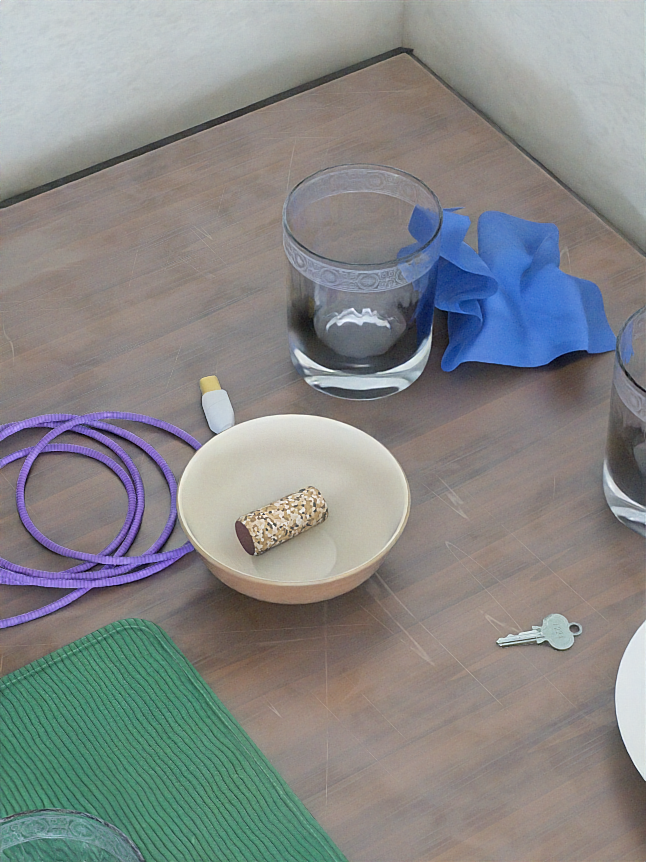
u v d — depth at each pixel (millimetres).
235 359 1196
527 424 1161
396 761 1003
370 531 1079
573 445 1150
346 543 1085
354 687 1034
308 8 1389
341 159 1324
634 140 1271
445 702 1028
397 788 992
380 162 1322
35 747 1003
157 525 1107
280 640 1054
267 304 1228
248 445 1094
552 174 1326
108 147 1364
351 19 1418
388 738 1012
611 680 1038
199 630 1058
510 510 1116
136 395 1175
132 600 1071
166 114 1375
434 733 1015
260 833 970
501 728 1017
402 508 1053
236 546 1082
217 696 1029
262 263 1254
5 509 1114
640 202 1292
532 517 1113
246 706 1025
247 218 1283
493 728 1017
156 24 1324
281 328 1214
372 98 1368
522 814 983
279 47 1396
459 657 1047
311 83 1379
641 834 975
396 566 1089
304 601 1032
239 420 1162
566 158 1342
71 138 1342
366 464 1088
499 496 1123
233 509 1091
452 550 1096
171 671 1035
